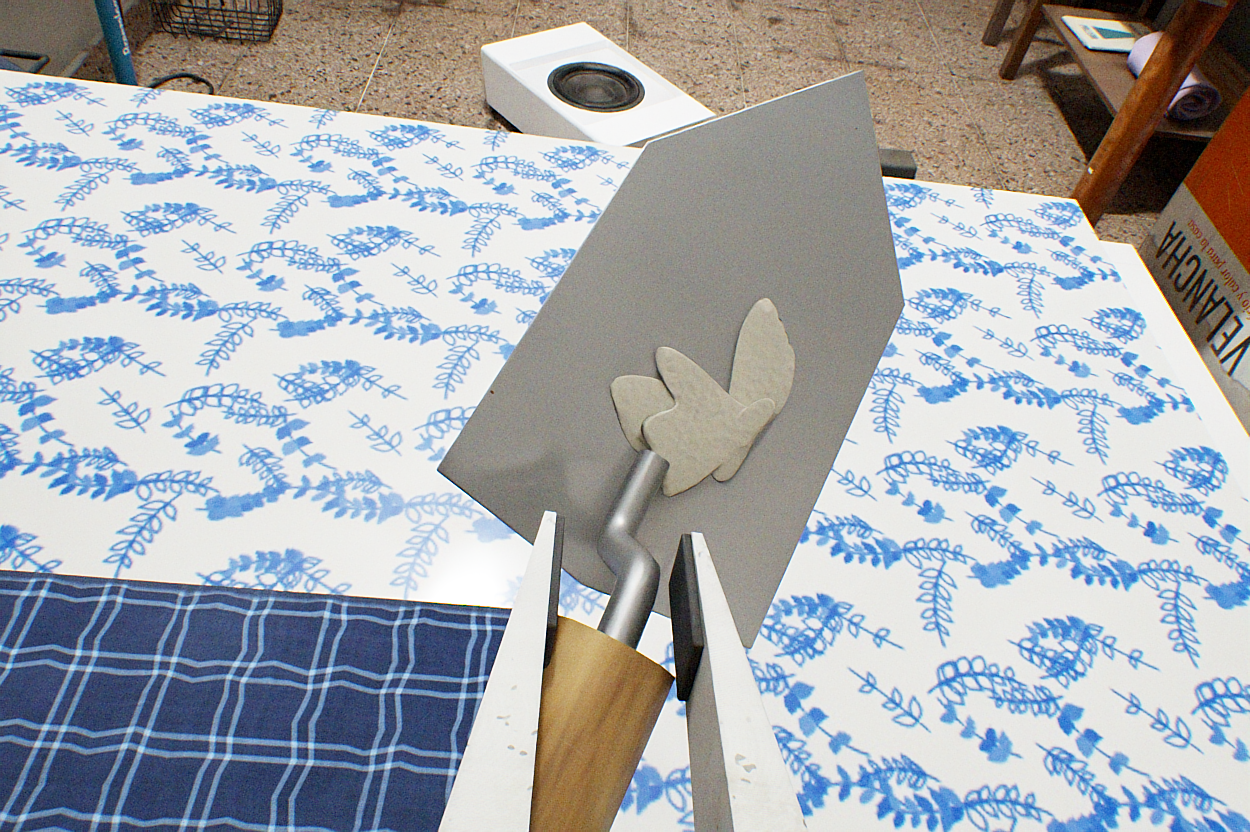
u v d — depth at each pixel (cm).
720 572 24.1
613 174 70.0
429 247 61.3
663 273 24.7
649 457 23.3
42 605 40.9
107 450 47.1
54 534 43.5
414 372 53.3
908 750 41.2
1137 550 50.8
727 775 13.8
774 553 24.4
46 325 52.4
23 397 48.8
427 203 64.6
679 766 39.5
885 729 41.8
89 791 35.9
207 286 56.2
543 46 206.3
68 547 43.1
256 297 56.0
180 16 225.4
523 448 23.4
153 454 47.3
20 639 39.7
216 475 46.8
